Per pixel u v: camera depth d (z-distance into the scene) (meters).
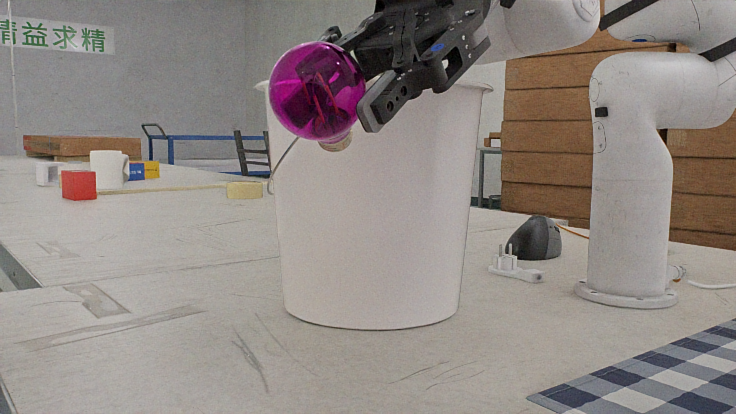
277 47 11.896
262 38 12.345
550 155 2.336
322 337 0.641
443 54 0.375
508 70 2.430
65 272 0.920
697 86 0.744
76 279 0.878
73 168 3.381
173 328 0.665
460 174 0.674
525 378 0.539
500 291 0.837
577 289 0.818
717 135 1.948
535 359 0.585
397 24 0.417
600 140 0.786
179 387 0.512
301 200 0.662
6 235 1.234
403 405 0.483
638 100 0.743
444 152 0.648
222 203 1.821
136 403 0.482
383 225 0.639
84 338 0.630
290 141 0.659
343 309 0.661
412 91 0.385
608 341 0.639
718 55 0.746
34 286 0.885
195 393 0.501
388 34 0.427
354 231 0.641
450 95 0.638
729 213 1.951
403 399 0.494
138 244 1.152
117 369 0.550
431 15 0.423
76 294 0.798
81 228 1.331
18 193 2.039
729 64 0.745
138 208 1.683
